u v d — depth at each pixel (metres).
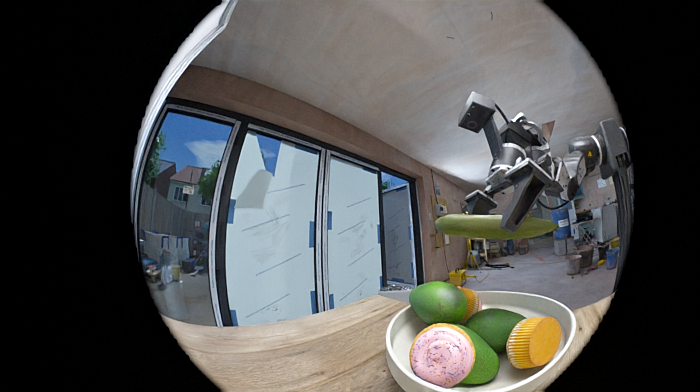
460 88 1.358
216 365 0.070
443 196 3.571
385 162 2.334
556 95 1.108
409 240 2.854
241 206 1.027
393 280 2.953
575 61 0.528
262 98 1.113
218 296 0.725
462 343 0.091
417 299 0.198
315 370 0.151
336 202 1.729
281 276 1.147
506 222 0.149
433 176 3.382
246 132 1.137
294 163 1.456
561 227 2.540
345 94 1.428
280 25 0.650
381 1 0.615
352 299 1.578
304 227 1.408
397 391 0.118
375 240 2.025
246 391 0.058
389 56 1.059
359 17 0.725
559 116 1.422
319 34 0.809
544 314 0.130
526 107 1.452
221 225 0.863
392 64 1.135
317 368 0.156
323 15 0.669
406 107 1.652
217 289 0.734
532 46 0.695
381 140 2.271
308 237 1.414
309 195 1.513
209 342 0.112
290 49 0.871
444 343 0.091
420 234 2.772
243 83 0.972
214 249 0.802
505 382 0.069
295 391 0.098
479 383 0.084
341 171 1.867
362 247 1.850
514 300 0.192
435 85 1.348
